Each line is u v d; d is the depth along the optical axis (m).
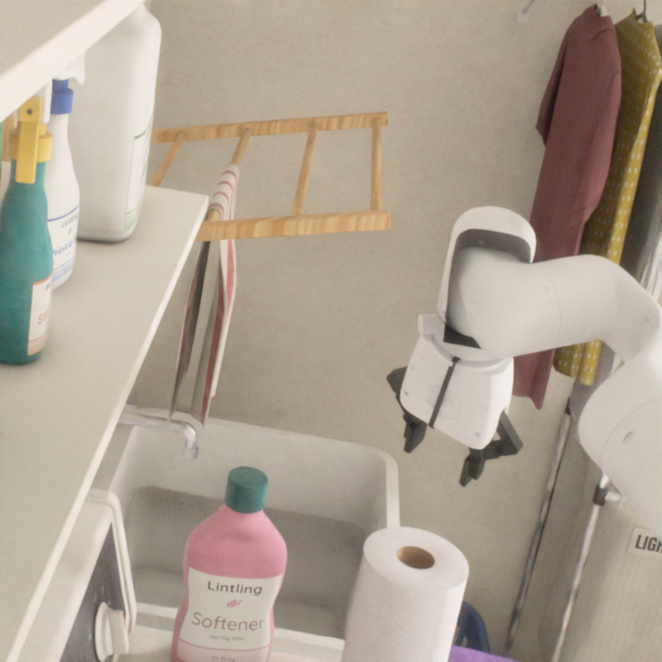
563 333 1.021
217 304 1.668
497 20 2.409
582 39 2.175
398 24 2.433
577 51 2.220
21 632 0.675
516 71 2.439
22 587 0.707
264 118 2.526
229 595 1.465
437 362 1.169
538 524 2.723
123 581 1.545
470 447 1.212
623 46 2.156
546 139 2.430
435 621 1.382
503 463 2.732
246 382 2.733
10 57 0.475
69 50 0.550
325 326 2.667
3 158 1.491
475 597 2.856
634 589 2.390
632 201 1.995
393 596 1.375
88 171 1.200
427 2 2.412
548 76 2.435
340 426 2.745
